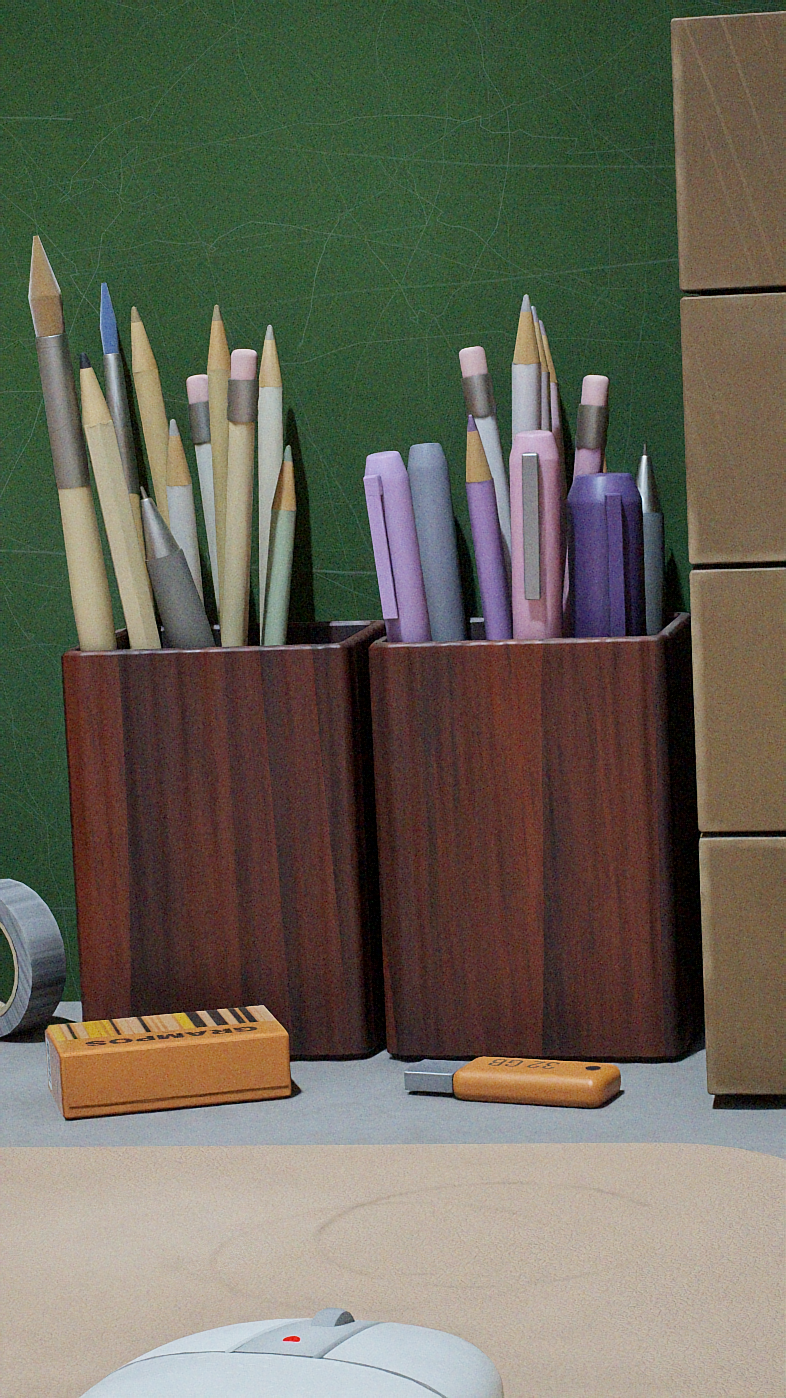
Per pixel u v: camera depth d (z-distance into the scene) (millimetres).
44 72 773
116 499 711
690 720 729
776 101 629
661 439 754
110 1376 431
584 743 696
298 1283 543
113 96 770
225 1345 434
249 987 719
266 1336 438
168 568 713
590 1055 705
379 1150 629
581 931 702
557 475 695
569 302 754
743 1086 655
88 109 772
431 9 752
